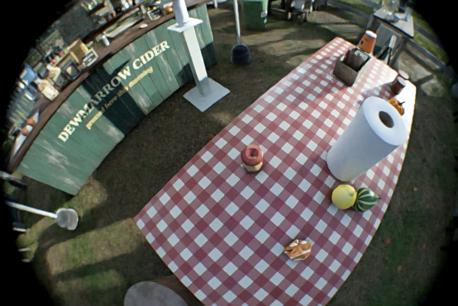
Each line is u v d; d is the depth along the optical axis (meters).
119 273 1.147
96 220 1.364
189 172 0.511
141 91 1.534
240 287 0.371
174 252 0.419
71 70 0.845
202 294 0.367
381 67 0.665
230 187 0.482
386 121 0.287
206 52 1.817
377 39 1.368
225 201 0.468
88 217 1.376
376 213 0.402
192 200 0.476
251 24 2.340
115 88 1.274
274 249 0.405
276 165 0.496
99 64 0.972
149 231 0.447
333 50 0.723
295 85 0.618
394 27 1.112
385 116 0.283
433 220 1.006
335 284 0.342
